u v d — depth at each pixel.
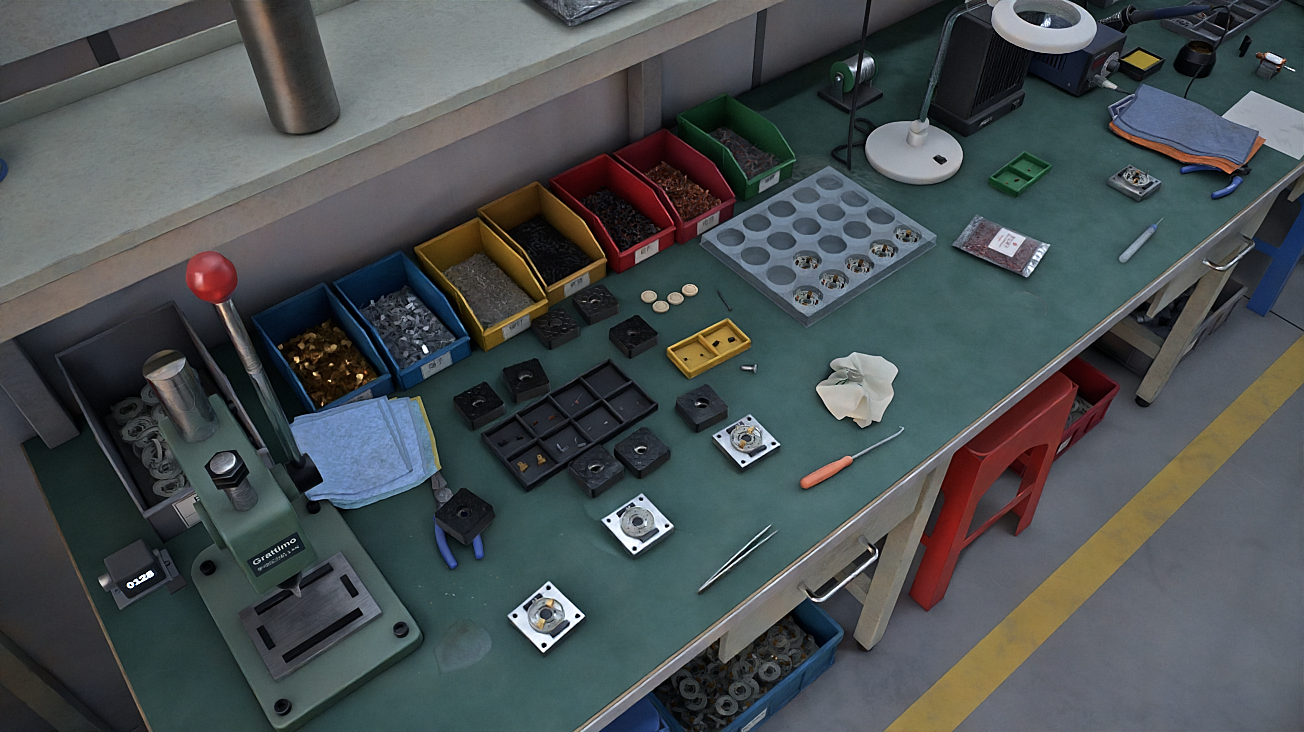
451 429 1.220
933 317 1.348
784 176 1.551
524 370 1.262
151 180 0.884
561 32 1.056
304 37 0.864
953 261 1.426
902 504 1.291
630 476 1.170
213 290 0.729
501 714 0.974
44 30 0.915
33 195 0.871
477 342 1.317
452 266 1.387
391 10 1.093
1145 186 1.520
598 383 1.266
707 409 1.216
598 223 1.383
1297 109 1.695
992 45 1.529
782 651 1.795
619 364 1.292
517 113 1.142
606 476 1.147
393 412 1.219
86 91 0.975
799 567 1.095
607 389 1.259
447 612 1.050
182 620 1.044
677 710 1.716
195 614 1.049
